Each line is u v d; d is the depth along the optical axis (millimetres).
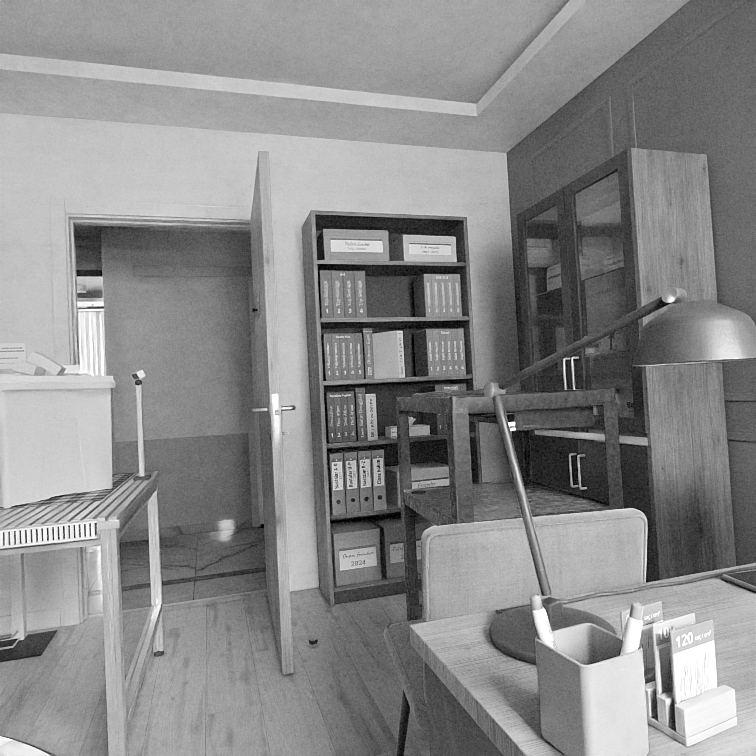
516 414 1825
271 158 3266
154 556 2473
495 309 3637
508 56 2883
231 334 4859
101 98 2797
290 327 3253
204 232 4833
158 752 1775
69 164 2960
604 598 889
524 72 2765
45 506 1749
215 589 3286
